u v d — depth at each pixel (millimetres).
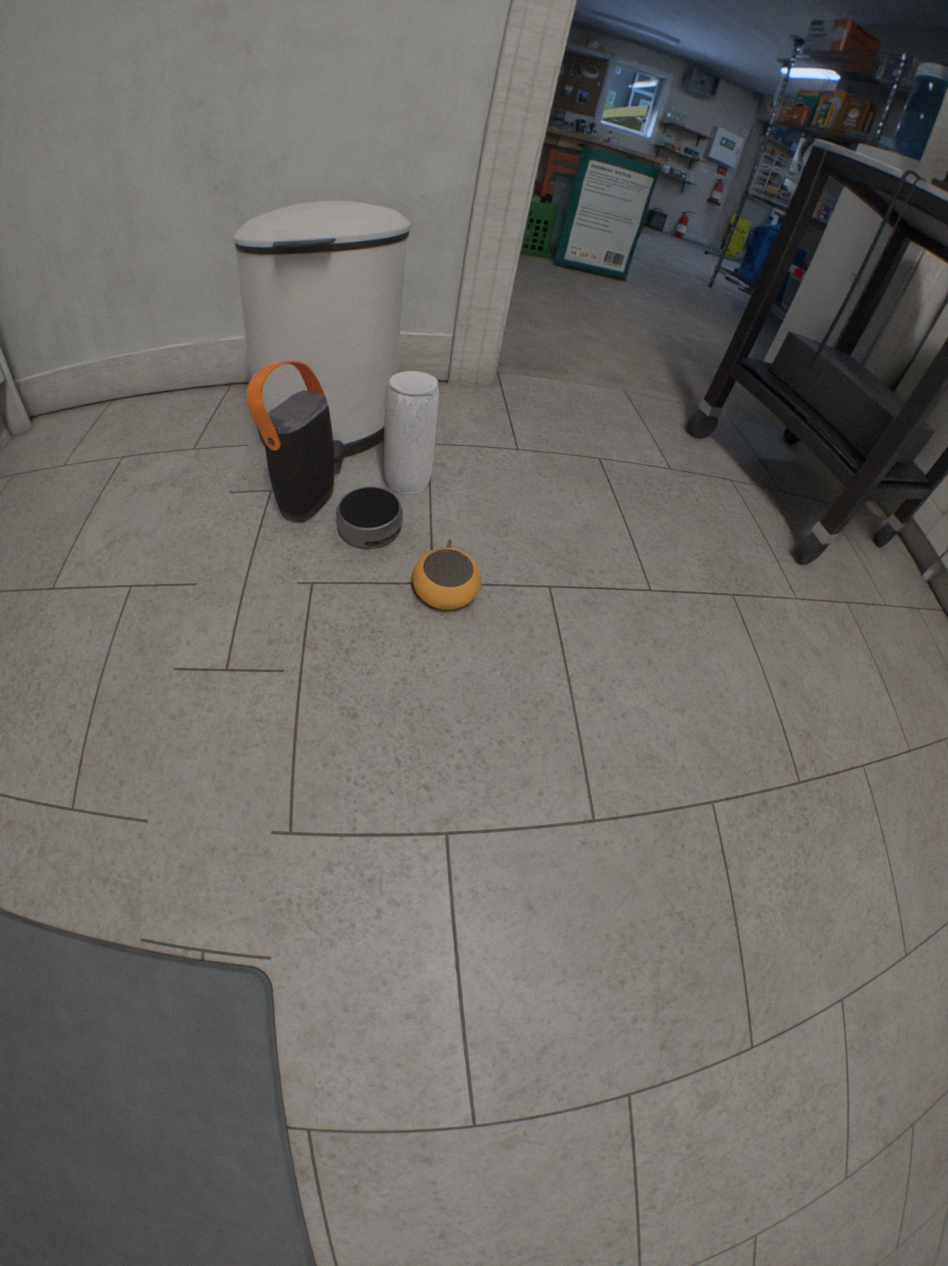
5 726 391
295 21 250
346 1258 160
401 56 344
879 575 816
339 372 591
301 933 364
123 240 499
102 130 299
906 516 786
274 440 504
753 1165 238
